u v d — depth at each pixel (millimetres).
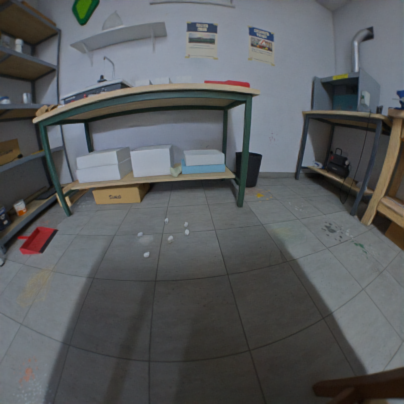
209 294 471
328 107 1259
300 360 230
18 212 575
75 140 1092
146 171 1021
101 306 366
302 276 512
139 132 1223
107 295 412
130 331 316
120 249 636
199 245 703
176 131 1286
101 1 423
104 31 533
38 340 155
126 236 726
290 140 1493
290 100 1269
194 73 1050
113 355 232
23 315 188
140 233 739
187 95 661
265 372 221
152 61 926
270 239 737
